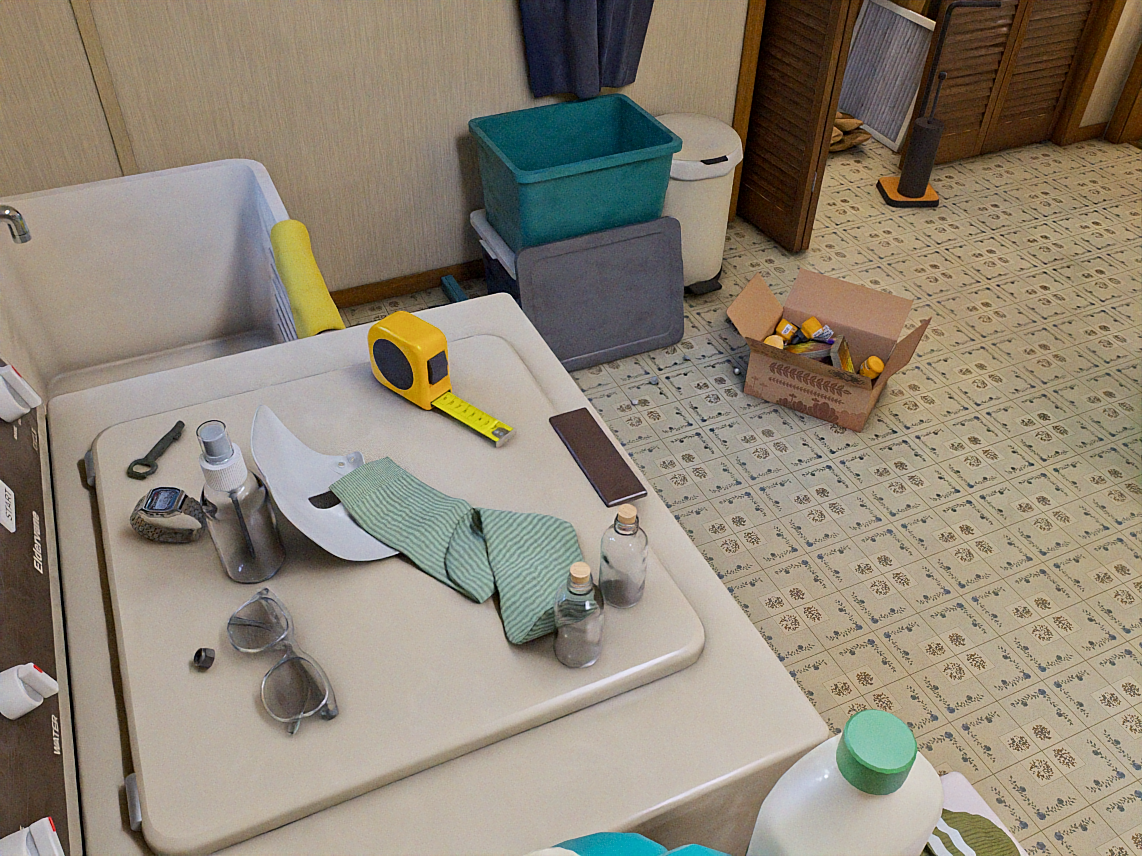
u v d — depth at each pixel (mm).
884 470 2336
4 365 991
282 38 2300
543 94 2626
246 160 1645
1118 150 3681
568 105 2592
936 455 2379
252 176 1630
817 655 1931
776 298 2888
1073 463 2365
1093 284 2972
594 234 2463
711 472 2322
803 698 789
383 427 1001
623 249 2520
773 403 2520
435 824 705
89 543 903
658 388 2559
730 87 2915
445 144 2641
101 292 1662
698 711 779
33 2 2049
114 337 1715
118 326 1707
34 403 943
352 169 2573
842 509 2236
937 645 1954
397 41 2417
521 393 1046
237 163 1636
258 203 1635
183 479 939
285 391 1042
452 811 713
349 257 2729
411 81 2494
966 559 2127
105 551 872
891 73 3630
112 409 1046
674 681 799
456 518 895
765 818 508
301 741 731
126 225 1619
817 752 522
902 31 3560
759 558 2120
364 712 751
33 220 1555
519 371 1074
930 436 2432
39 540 866
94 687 787
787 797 505
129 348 1737
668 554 903
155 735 733
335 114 2464
